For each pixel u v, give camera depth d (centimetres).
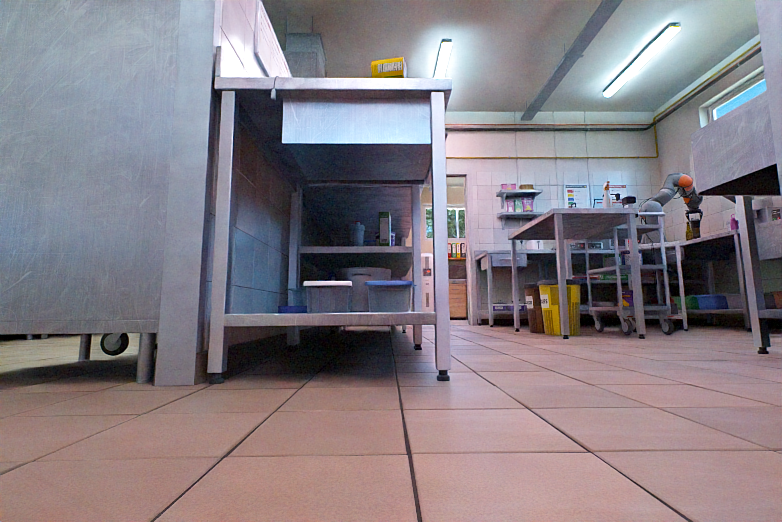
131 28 129.2
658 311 324.8
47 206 121.0
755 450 59.1
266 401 92.4
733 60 456.5
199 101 124.0
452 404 87.2
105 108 125.4
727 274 470.9
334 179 167.4
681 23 414.6
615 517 39.9
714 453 57.2
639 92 544.3
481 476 49.5
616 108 586.7
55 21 128.9
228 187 121.9
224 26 136.4
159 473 51.4
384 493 45.2
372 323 117.6
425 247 927.6
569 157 578.9
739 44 448.8
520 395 96.0
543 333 351.1
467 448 59.6
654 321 555.4
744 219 189.7
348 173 160.3
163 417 78.7
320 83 126.0
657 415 77.5
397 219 304.4
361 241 261.1
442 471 51.1
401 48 448.5
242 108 135.3
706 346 220.7
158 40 128.8
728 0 385.0
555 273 561.7
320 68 410.1
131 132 124.6
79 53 127.6
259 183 172.8
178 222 118.9
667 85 528.3
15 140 123.4
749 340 263.3
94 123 124.7
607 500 43.4
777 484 47.2
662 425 70.9
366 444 61.7
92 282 118.3
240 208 150.1
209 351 115.4
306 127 129.1
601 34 429.3
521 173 580.1
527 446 60.4
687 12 399.5
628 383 111.3
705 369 136.7
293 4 383.8
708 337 292.4
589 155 586.3
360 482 48.1
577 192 576.5
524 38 434.0
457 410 82.1
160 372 113.1
